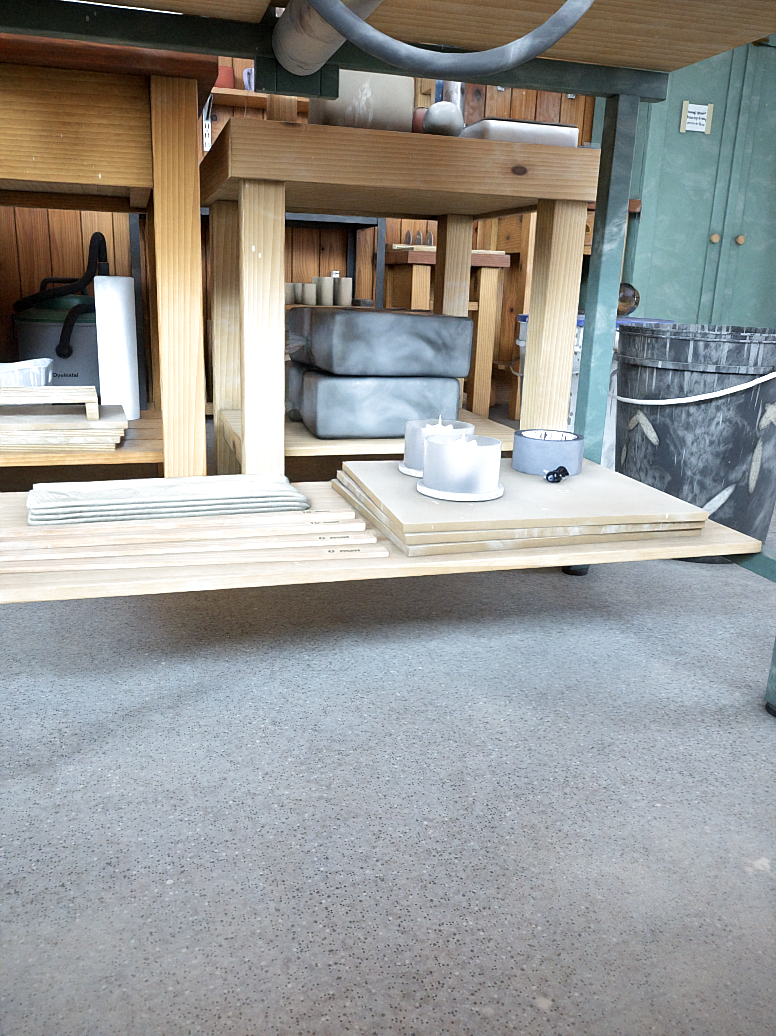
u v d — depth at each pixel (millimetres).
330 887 717
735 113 3211
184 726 966
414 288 3053
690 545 1025
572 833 800
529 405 1652
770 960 655
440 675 1114
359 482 1154
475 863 754
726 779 898
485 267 3107
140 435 1630
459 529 965
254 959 639
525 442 1215
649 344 1555
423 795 851
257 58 1162
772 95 3242
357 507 1127
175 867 735
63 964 628
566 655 1189
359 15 902
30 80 1232
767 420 1521
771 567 1039
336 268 3387
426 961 643
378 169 1396
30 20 1071
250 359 1443
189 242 1335
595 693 1079
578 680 1114
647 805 848
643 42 1172
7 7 1060
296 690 1060
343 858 754
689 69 3120
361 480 1145
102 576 850
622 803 849
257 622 1265
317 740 946
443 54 652
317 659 1149
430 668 1134
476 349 3185
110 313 1725
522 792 862
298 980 621
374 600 1369
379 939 662
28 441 1446
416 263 3011
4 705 998
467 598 1392
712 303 3407
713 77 3155
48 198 1786
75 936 655
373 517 1061
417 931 672
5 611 1273
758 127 3262
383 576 915
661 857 770
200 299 1363
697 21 1074
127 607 1305
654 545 1019
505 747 945
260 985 615
